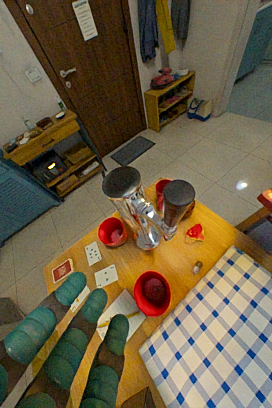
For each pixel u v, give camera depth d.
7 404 0.912
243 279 0.385
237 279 0.388
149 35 1.337
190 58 1.769
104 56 1.364
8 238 1.726
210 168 1.534
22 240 1.651
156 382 0.320
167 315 0.396
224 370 0.310
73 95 1.417
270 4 1.614
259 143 1.554
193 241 0.474
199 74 1.806
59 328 0.443
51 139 1.285
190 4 1.395
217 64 1.585
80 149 1.754
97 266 0.520
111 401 0.054
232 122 1.849
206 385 0.305
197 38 1.576
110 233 0.563
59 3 1.005
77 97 1.448
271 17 1.773
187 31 1.555
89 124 1.695
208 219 0.512
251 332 0.331
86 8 1.097
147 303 0.393
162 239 0.514
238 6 1.193
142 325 0.397
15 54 1.036
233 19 1.266
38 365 0.633
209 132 1.853
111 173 0.252
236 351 0.321
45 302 0.067
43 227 1.678
